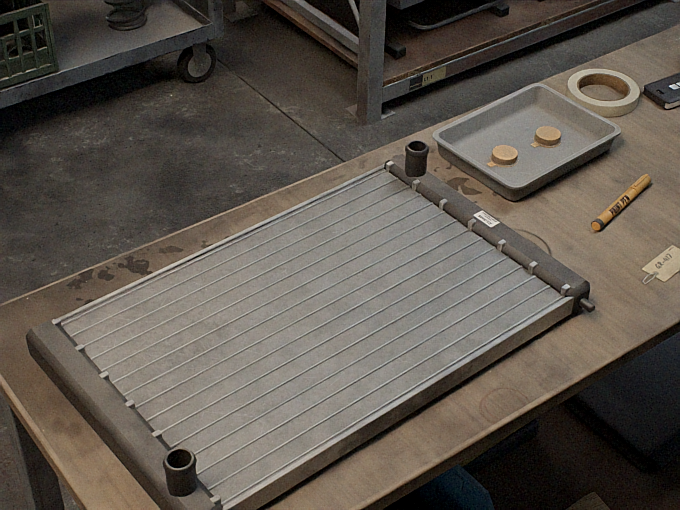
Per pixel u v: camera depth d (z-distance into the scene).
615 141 1.684
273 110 3.192
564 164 1.581
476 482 1.654
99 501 1.170
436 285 1.384
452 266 1.411
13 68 2.916
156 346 1.296
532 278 1.395
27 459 1.483
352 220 1.477
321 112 3.188
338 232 1.458
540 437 1.983
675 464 1.943
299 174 2.964
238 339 1.307
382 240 1.447
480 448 1.257
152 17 3.227
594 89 1.793
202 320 1.329
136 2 3.293
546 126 1.682
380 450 1.228
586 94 1.782
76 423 1.249
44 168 2.965
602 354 1.345
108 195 2.881
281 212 1.482
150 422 1.209
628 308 1.407
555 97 1.717
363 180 1.542
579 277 1.382
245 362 1.279
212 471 1.161
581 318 1.392
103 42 3.116
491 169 1.618
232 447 1.185
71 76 2.964
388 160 1.562
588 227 1.528
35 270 2.658
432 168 1.625
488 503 1.642
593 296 1.423
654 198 1.579
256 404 1.231
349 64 3.389
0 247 2.719
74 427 1.244
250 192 2.901
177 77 3.317
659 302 1.416
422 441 1.239
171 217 2.818
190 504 1.114
